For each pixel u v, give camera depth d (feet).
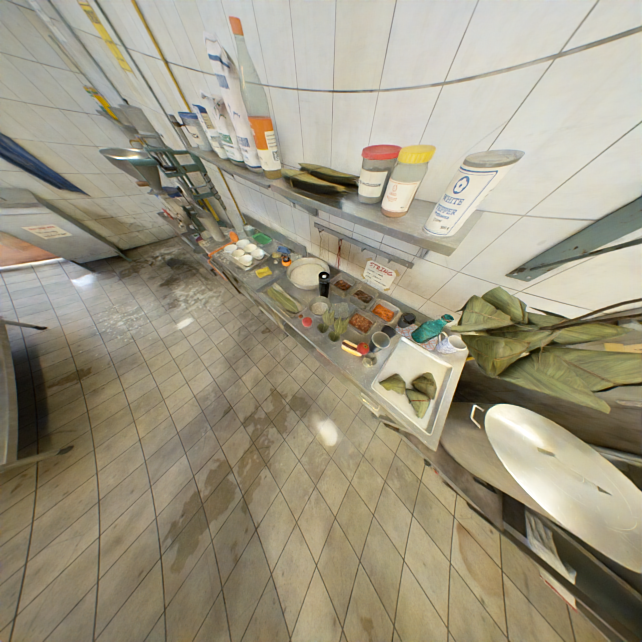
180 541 3.382
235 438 4.133
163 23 3.023
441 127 1.512
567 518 1.873
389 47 1.502
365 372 2.518
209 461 3.918
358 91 1.731
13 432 4.029
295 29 1.856
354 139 1.952
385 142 1.786
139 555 3.366
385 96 1.628
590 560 3.057
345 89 1.789
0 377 4.642
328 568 3.156
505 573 3.247
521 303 1.263
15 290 7.185
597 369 1.019
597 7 1.113
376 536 3.317
